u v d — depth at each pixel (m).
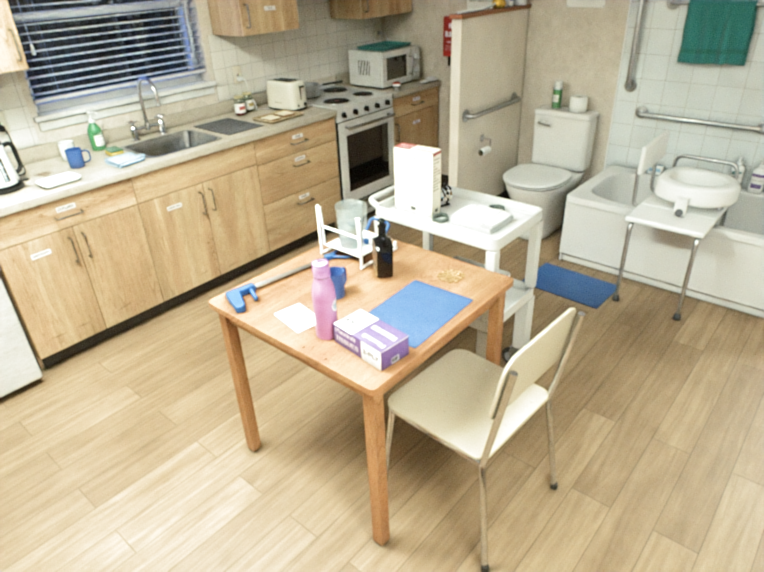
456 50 3.507
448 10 4.366
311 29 4.248
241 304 1.957
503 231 2.314
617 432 2.415
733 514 2.042
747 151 3.447
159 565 1.955
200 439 2.472
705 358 2.824
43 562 1.978
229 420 2.569
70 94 3.140
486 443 1.665
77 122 3.191
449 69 4.573
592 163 4.121
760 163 3.428
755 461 2.248
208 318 3.318
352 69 4.503
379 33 4.761
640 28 3.554
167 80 3.626
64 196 2.681
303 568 1.927
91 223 2.841
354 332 1.712
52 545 2.037
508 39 3.867
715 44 3.278
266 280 2.115
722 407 2.520
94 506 2.181
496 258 2.196
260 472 2.300
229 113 3.895
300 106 3.861
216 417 2.589
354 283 2.111
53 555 2.001
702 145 3.596
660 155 3.290
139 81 3.237
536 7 3.926
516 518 2.067
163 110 3.569
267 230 3.743
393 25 4.747
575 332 1.771
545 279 3.557
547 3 3.867
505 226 2.356
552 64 4.016
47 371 2.933
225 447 2.426
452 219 2.390
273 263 3.893
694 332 3.017
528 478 2.223
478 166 4.073
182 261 3.316
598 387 2.669
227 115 3.845
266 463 2.340
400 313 1.919
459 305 1.948
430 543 1.992
